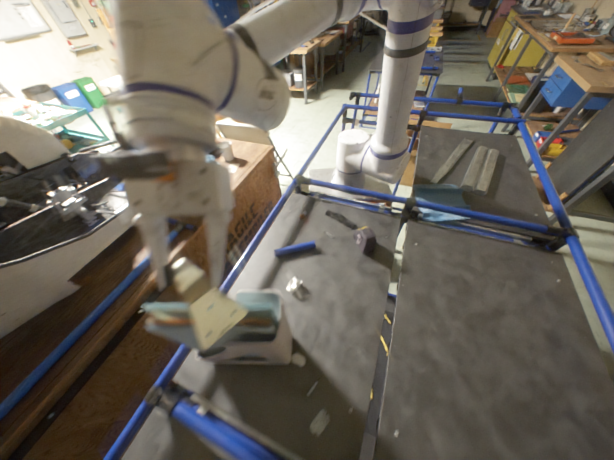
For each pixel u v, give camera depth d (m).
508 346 0.589
